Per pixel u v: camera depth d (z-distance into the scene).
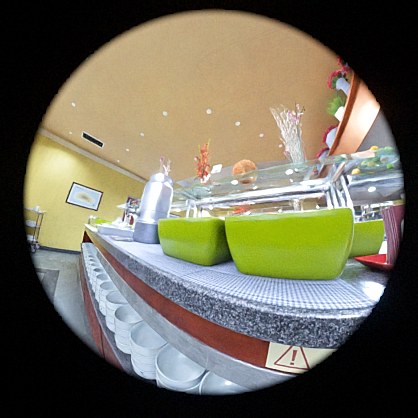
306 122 1.550
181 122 1.849
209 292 0.132
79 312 0.587
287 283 0.152
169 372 0.146
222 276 0.194
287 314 0.081
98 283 0.448
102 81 0.983
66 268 1.219
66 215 1.966
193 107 1.578
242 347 0.104
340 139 1.076
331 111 1.071
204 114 1.694
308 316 0.071
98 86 1.030
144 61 0.894
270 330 0.082
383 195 1.759
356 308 0.054
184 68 1.040
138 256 0.266
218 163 2.978
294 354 0.073
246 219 0.215
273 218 0.190
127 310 0.331
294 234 0.168
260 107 1.486
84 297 0.711
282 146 2.178
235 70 1.046
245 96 1.357
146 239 0.592
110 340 0.238
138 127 1.904
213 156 2.722
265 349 0.091
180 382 0.107
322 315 0.065
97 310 0.366
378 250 0.203
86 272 0.701
